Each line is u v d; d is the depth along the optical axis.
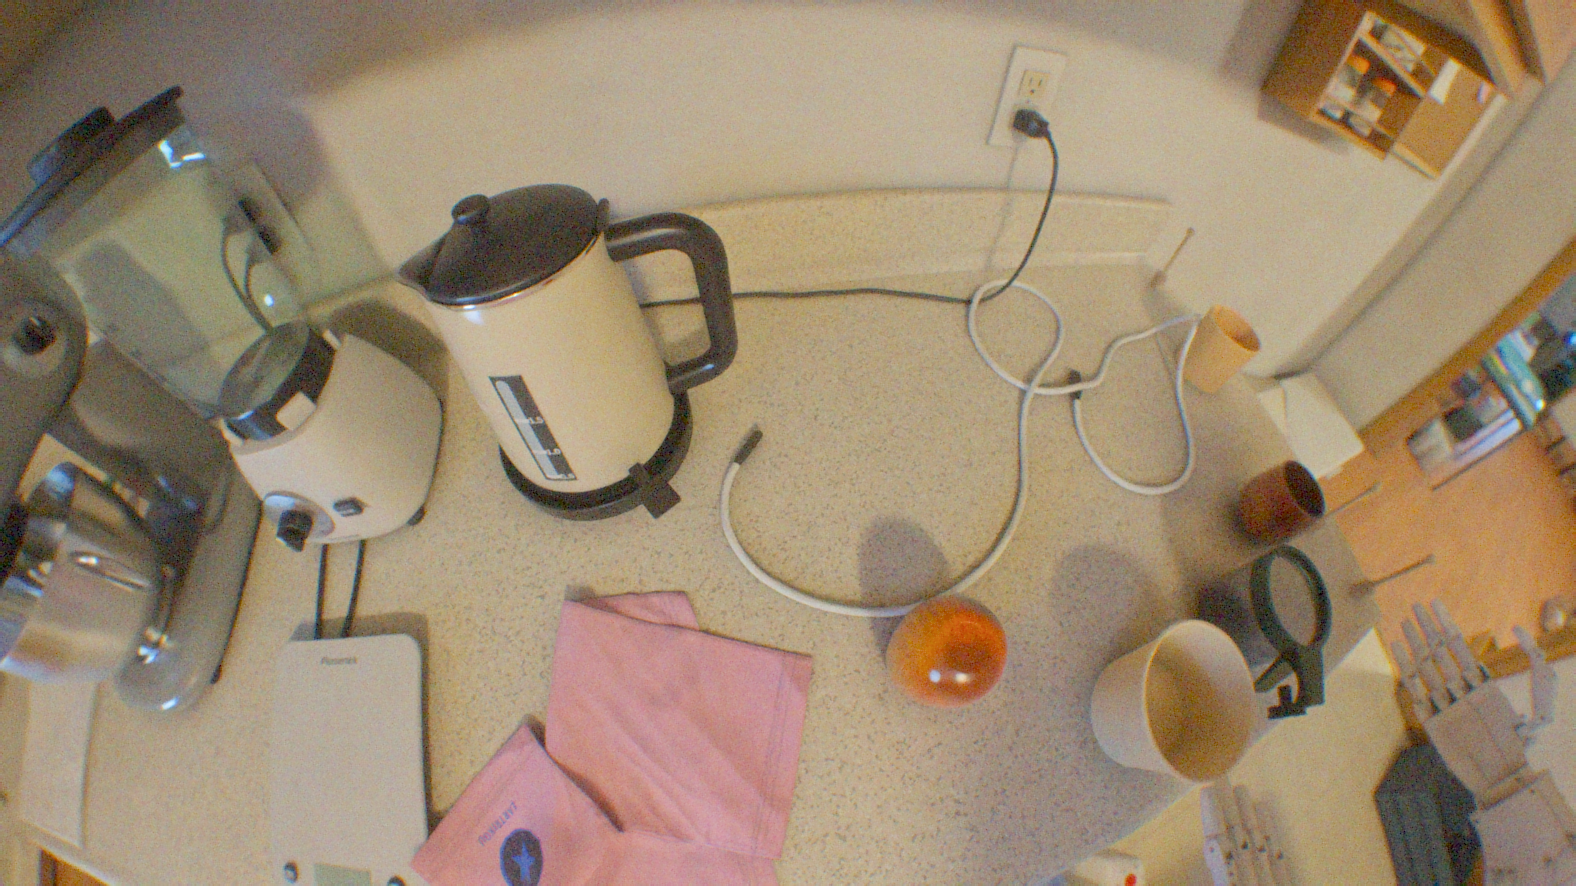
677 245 0.274
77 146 0.084
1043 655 0.321
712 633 0.337
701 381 0.386
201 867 0.177
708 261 0.289
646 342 0.334
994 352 0.488
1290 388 1.167
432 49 0.264
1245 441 0.428
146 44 0.139
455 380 0.466
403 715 0.272
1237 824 0.160
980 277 0.558
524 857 0.237
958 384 0.463
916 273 0.556
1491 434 1.149
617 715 0.297
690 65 0.338
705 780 0.276
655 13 0.294
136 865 0.150
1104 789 0.262
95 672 0.168
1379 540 1.223
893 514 0.388
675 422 0.407
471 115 0.321
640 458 0.367
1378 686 0.908
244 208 0.277
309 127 0.269
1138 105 0.409
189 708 0.253
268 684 0.282
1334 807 0.735
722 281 0.307
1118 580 0.350
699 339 0.492
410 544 0.365
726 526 0.374
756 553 0.370
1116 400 0.456
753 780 0.278
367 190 0.338
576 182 0.405
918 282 0.547
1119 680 0.271
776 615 0.344
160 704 0.225
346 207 0.342
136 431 0.254
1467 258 0.578
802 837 0.260
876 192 0.476
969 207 0.497
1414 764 0.647
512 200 0.256
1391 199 0.552
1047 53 0.354
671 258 0.484
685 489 0.400
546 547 0.370
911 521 0.384
